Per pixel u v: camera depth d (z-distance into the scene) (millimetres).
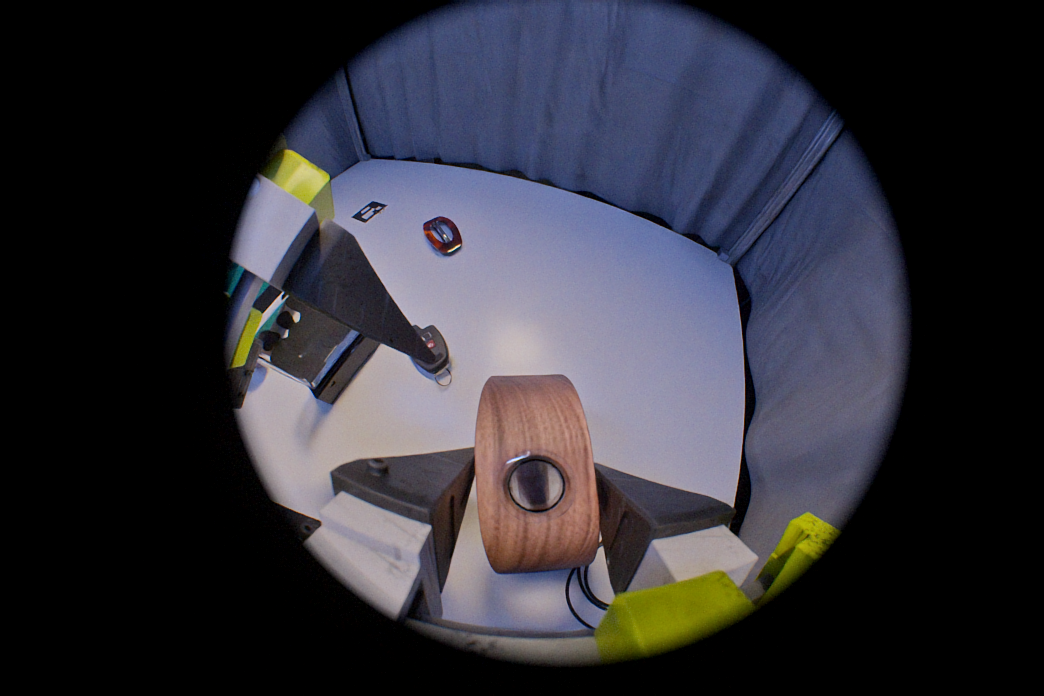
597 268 333
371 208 336
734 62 163
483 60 248
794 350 219
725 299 356
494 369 238
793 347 222
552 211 387
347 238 52
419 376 218
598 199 1171
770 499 169
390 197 359
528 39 216
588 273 325
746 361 1215
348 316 55
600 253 350
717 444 231
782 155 235
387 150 442
